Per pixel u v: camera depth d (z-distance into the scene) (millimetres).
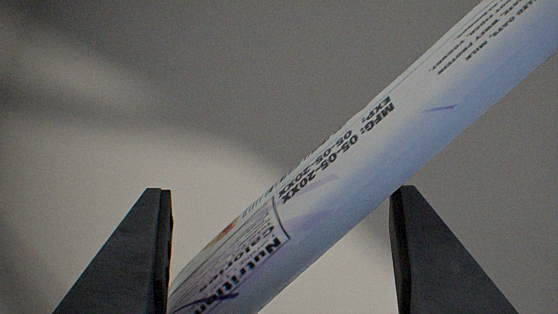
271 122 567
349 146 312
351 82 579
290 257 307
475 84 300
